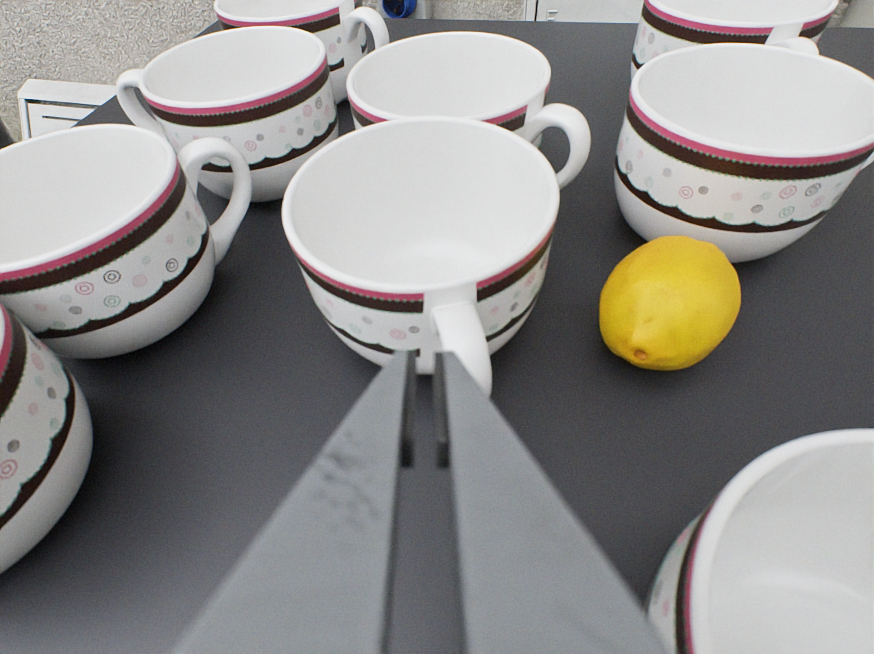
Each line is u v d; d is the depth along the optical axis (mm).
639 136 232
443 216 265
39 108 1165
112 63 1293
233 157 247
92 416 229
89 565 186
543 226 175
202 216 247
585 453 201
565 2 773
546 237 177
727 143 201
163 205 210
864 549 151
